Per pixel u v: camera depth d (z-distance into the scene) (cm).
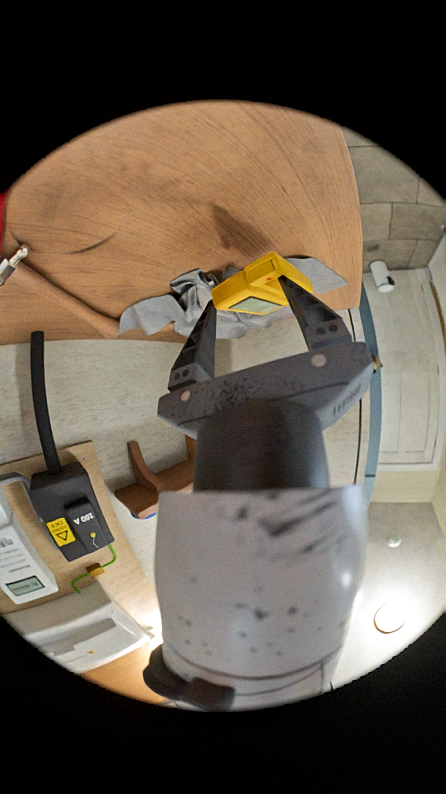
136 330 36.6
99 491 33.4
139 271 16.7
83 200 5.1
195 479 6.0
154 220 9.7
